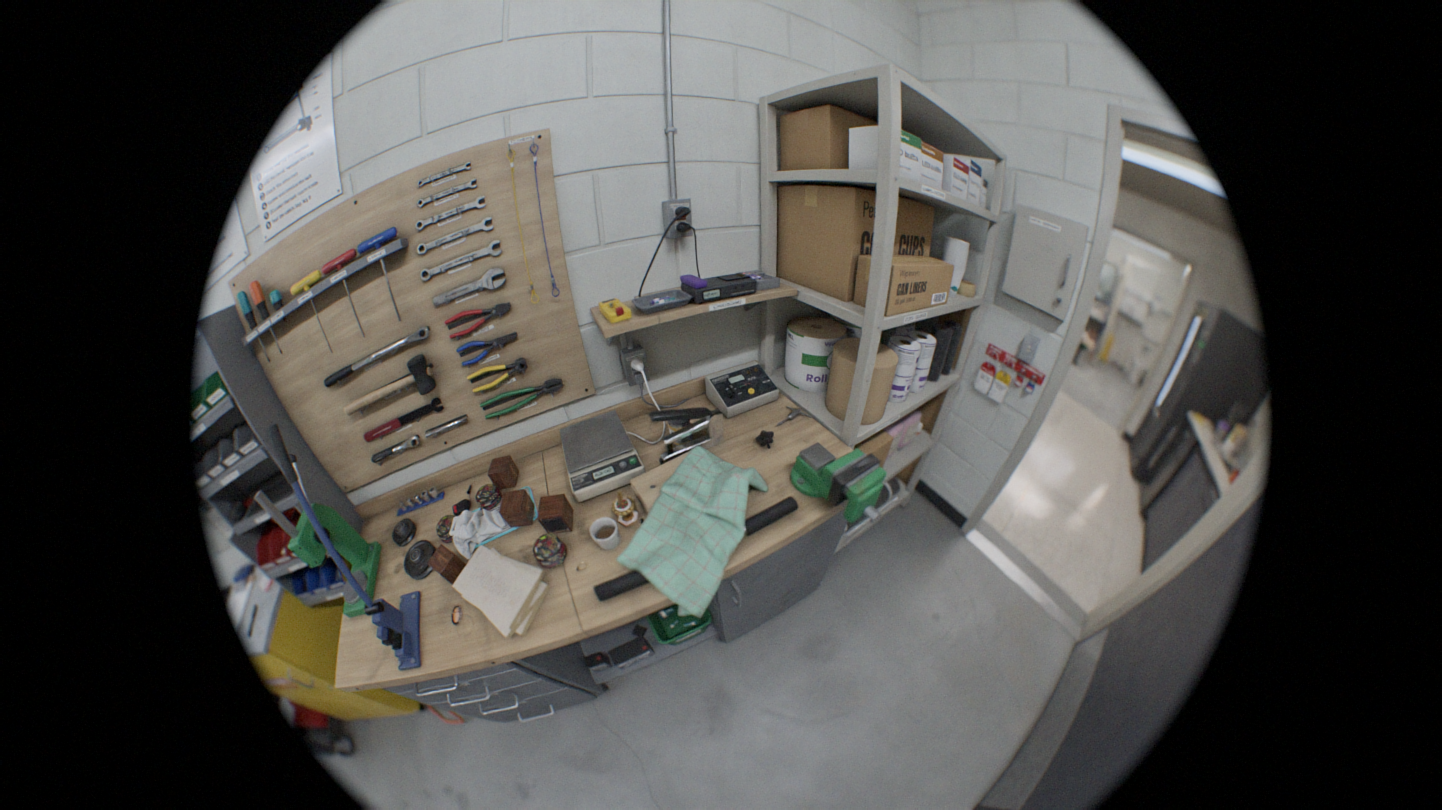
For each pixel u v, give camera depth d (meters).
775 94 0.592
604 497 0.758
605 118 0.532
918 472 1.563
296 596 0.314
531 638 0.455
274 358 0.263
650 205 0.726
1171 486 0.880
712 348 1.070
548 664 0.656
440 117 0.319
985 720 0.686
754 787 0.662
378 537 0.555
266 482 0.281
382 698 0.460
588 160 0.579
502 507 0.633
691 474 0.761
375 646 0.317
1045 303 0.804
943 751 0.640
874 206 0.663
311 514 0.235
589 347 0.851
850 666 1.059
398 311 0.469
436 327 0.567
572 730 0.804
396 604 0.422
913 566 1.417
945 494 1.618
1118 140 0.285
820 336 0.996
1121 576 0.922
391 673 0.288
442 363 0.616
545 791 0.543
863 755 0.720
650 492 0.720
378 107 0.203
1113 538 1.153
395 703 0.507
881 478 0.629
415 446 0.650
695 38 0.474
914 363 0.954
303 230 0.217
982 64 0.527
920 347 0.938
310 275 0.267
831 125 0.572
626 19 0.370
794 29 0.527
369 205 0.317
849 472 0.632
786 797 0.616
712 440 0.886
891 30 0.592
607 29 0.372
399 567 0.503
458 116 0.344
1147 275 2.313
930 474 1.692
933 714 0.793
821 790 0.624
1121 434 1.946
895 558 1.472
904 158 0.514
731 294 0.764
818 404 1.046
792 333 1.035
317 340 0.351
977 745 0.606
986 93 0.605
